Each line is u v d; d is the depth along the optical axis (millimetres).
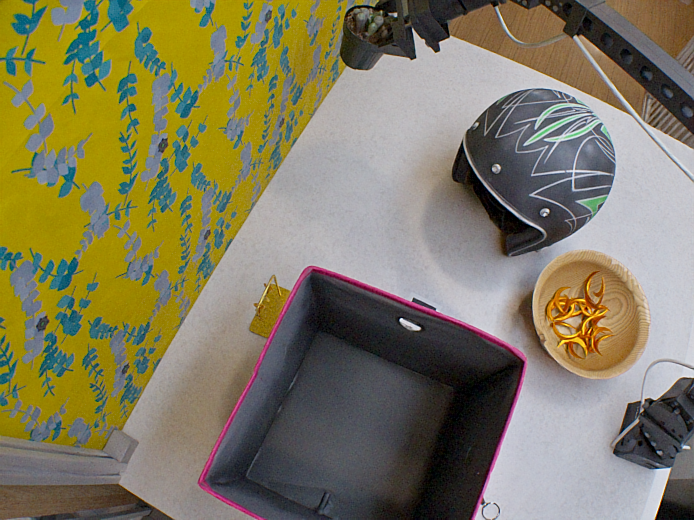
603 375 726
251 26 619
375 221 911
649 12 2327
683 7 2386
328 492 716
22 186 374
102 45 393
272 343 554
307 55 835
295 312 608
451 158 971
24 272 416
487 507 721
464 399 752
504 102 745
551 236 765
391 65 1063
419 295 858
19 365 451
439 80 1051
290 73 805
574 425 774
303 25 764
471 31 2151
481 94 1041
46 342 486
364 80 1043
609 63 2128
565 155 678
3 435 454
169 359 799
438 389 781
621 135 1018
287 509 589
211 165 693
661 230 927
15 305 418
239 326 827
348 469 733
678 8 2376
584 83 2061
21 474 447
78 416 603
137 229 581
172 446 743
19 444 467
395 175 951
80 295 519
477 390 689
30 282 429
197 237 749
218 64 590
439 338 615
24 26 304
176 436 750
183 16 480
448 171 959
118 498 1053
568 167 680
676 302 865
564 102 715
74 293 506
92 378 607
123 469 712
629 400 791
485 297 860
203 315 832
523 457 753
